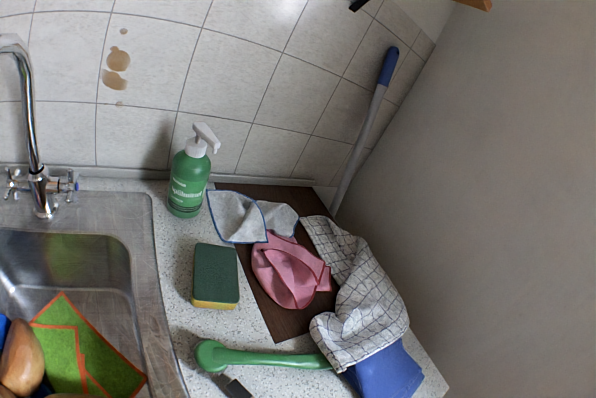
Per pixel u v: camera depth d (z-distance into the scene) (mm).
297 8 342
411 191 600
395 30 445
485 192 441
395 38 461
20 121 207
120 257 324
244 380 239
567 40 223
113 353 272
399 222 626
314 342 325
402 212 620
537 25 279
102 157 353
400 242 619
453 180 507
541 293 303
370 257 500
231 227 436
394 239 635
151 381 184
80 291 315
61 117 262
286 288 372
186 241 370
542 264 315
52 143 274
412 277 579
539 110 325
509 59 365
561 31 229
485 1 241
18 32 121
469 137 472
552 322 262
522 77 347
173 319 263
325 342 299
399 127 631
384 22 421
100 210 318
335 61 449
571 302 235
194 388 204
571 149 270
